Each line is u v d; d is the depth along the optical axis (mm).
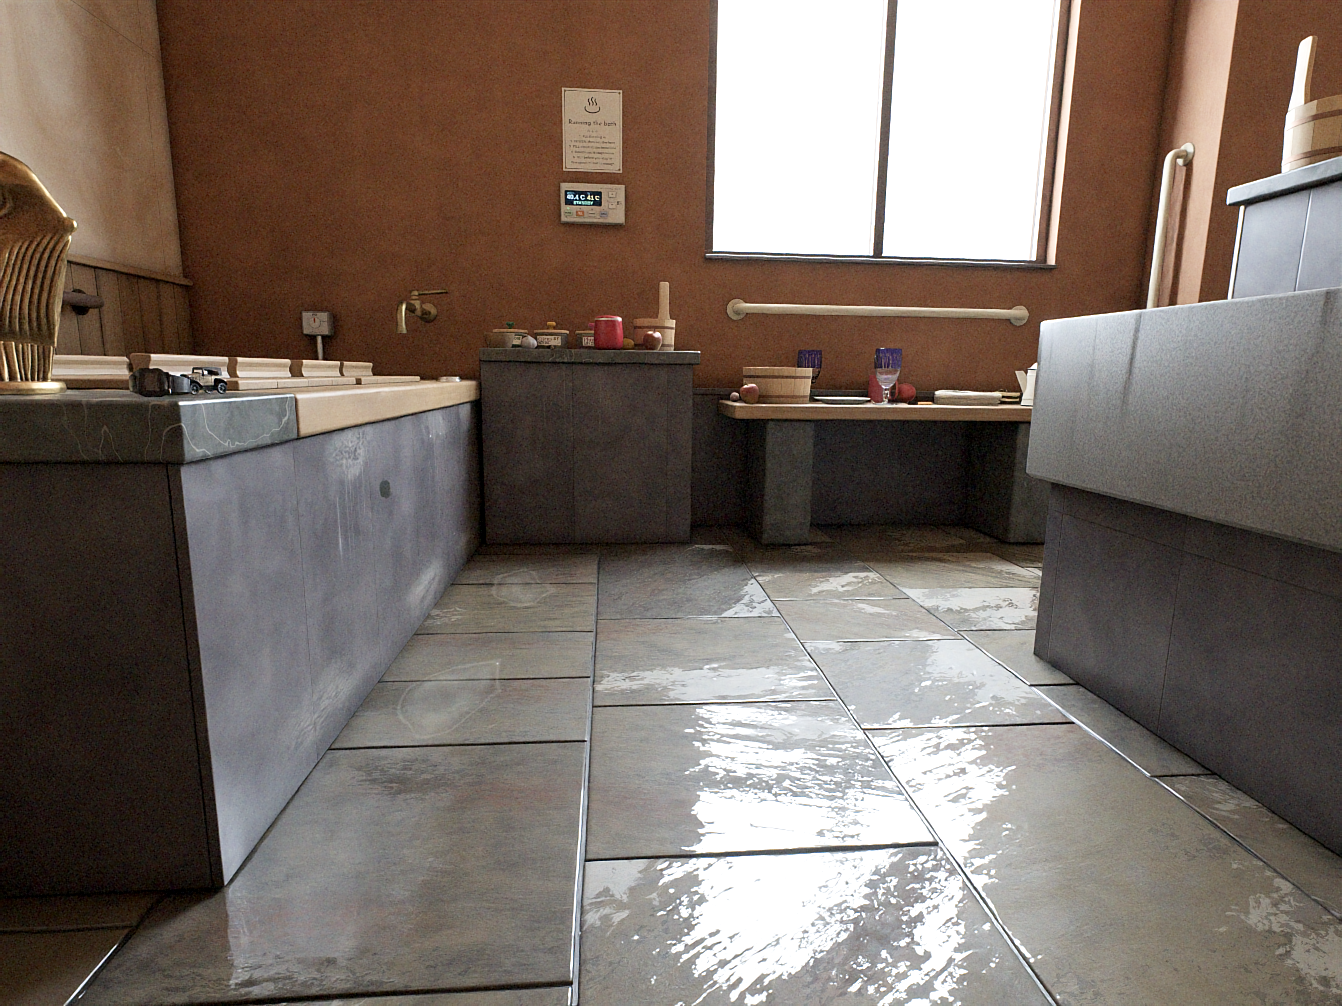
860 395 2710
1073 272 2747
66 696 746
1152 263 2620
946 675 1397
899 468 2779
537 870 836
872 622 1692
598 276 2596
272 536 913
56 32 1908
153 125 2314
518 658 1450
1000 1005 664
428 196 2499
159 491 719
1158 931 757
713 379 2696
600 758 1078
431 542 1730
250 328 2522
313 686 1039
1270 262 1425
